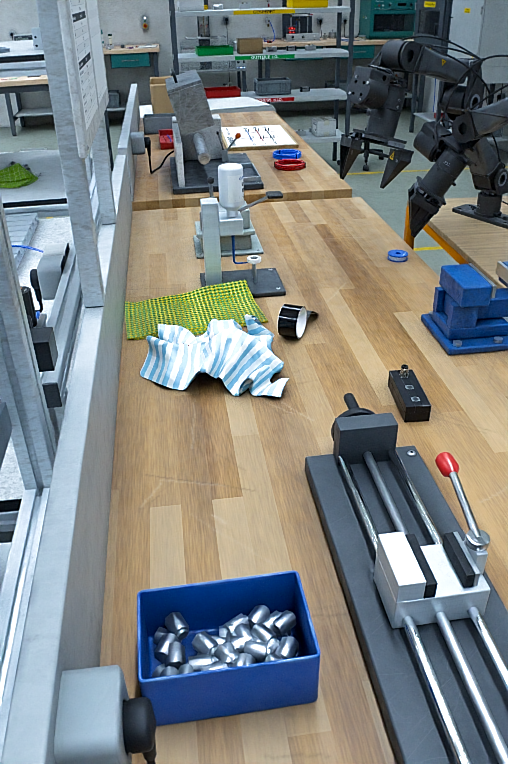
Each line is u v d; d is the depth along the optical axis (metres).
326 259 1.607
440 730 0.569
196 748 0.586
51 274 1.223
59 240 1.927
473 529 0.662
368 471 0.878
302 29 8.122
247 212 1.604
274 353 1.210
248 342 1.101
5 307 0.654
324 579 0.753
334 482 0.860
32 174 2.366
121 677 0.487
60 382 0.913
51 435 0.773
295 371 1.153
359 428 0.860
